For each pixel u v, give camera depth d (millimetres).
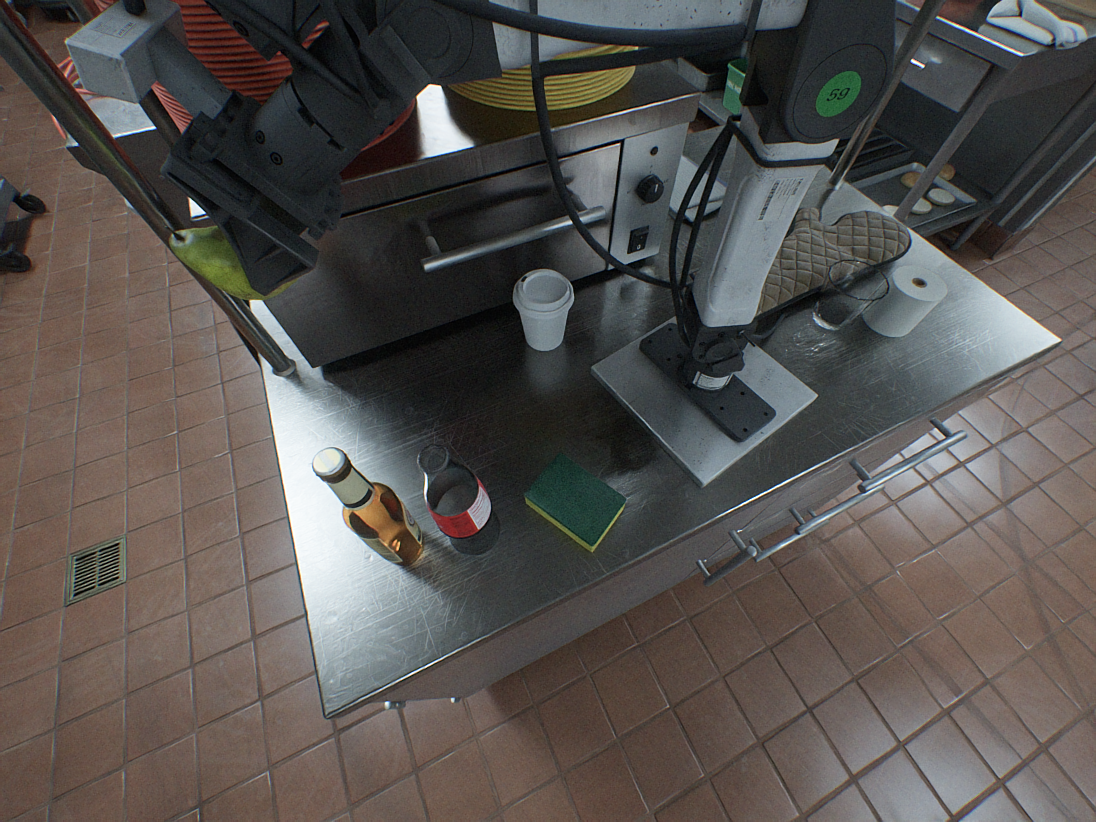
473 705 1211
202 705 1208
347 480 352
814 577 1385
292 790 1118
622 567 524
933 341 698
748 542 1153
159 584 1365
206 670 1250
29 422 1652
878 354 684
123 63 251
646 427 606
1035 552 1427
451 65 273
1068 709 1213
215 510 1485
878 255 749
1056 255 2145
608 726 1189
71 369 1778
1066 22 1260
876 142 2105
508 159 527
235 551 1418
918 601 1351
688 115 587
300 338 598
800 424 621
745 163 364
